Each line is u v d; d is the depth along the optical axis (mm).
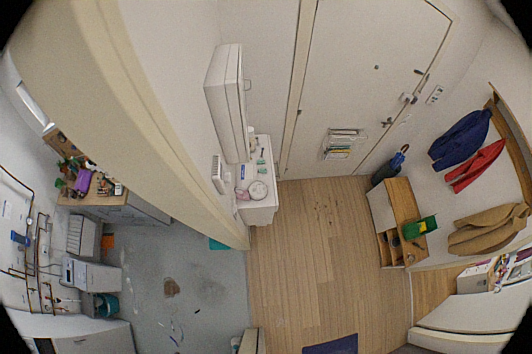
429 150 1233
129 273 1522
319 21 598
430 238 1261
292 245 1781
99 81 91
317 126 1306
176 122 261
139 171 227
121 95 118
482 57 370
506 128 359
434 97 915
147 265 1599
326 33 655
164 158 213
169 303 1426
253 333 1232
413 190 1568
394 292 1467
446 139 998
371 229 1844
